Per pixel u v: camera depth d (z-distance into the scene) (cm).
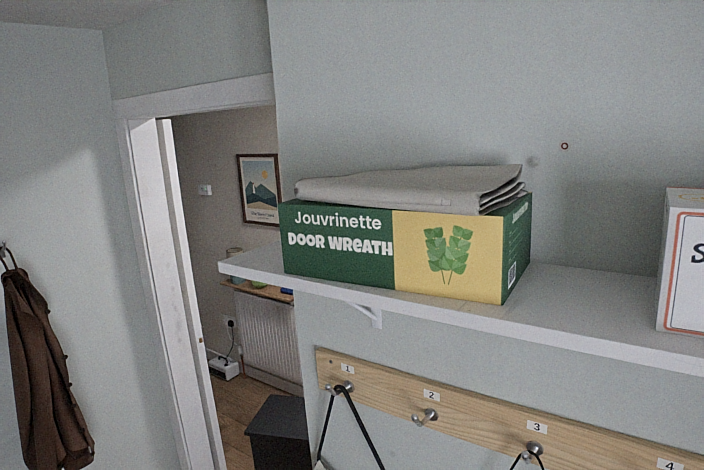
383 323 80.5
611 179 54.3
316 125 78.9
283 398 228.6
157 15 136.8
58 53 146.5
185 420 191.7
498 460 73.1
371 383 83.2
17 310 134.6
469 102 62.5
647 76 49.5
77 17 136.7
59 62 147.1
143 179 166.8
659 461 56.4
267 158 290.9
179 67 136.0
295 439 198.1
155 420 190.7
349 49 71.5
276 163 285.8
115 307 172.4
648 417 57.8
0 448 142.3
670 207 37.8
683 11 46.0
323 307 88.2
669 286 39.2
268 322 318.1
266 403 224.9
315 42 74.9
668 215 38.4
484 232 47.9
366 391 84.4
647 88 49.8
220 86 125.2
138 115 152.6
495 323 46.1
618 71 51.1
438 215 50.1
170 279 180.4
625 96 51.3
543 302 49.0
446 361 74.6
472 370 72.1
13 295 133.1
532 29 55.4
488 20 58.3
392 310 53.4
